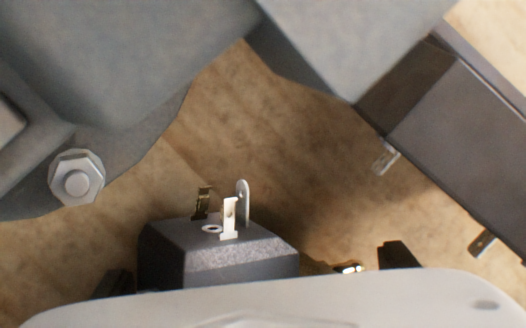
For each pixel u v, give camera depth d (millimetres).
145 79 102
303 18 95
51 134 146
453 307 129
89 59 102
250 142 230
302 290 144
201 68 103
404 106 172
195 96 225
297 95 231
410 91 175
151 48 100
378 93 189
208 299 145
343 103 234
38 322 147
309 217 237
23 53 109
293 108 231
